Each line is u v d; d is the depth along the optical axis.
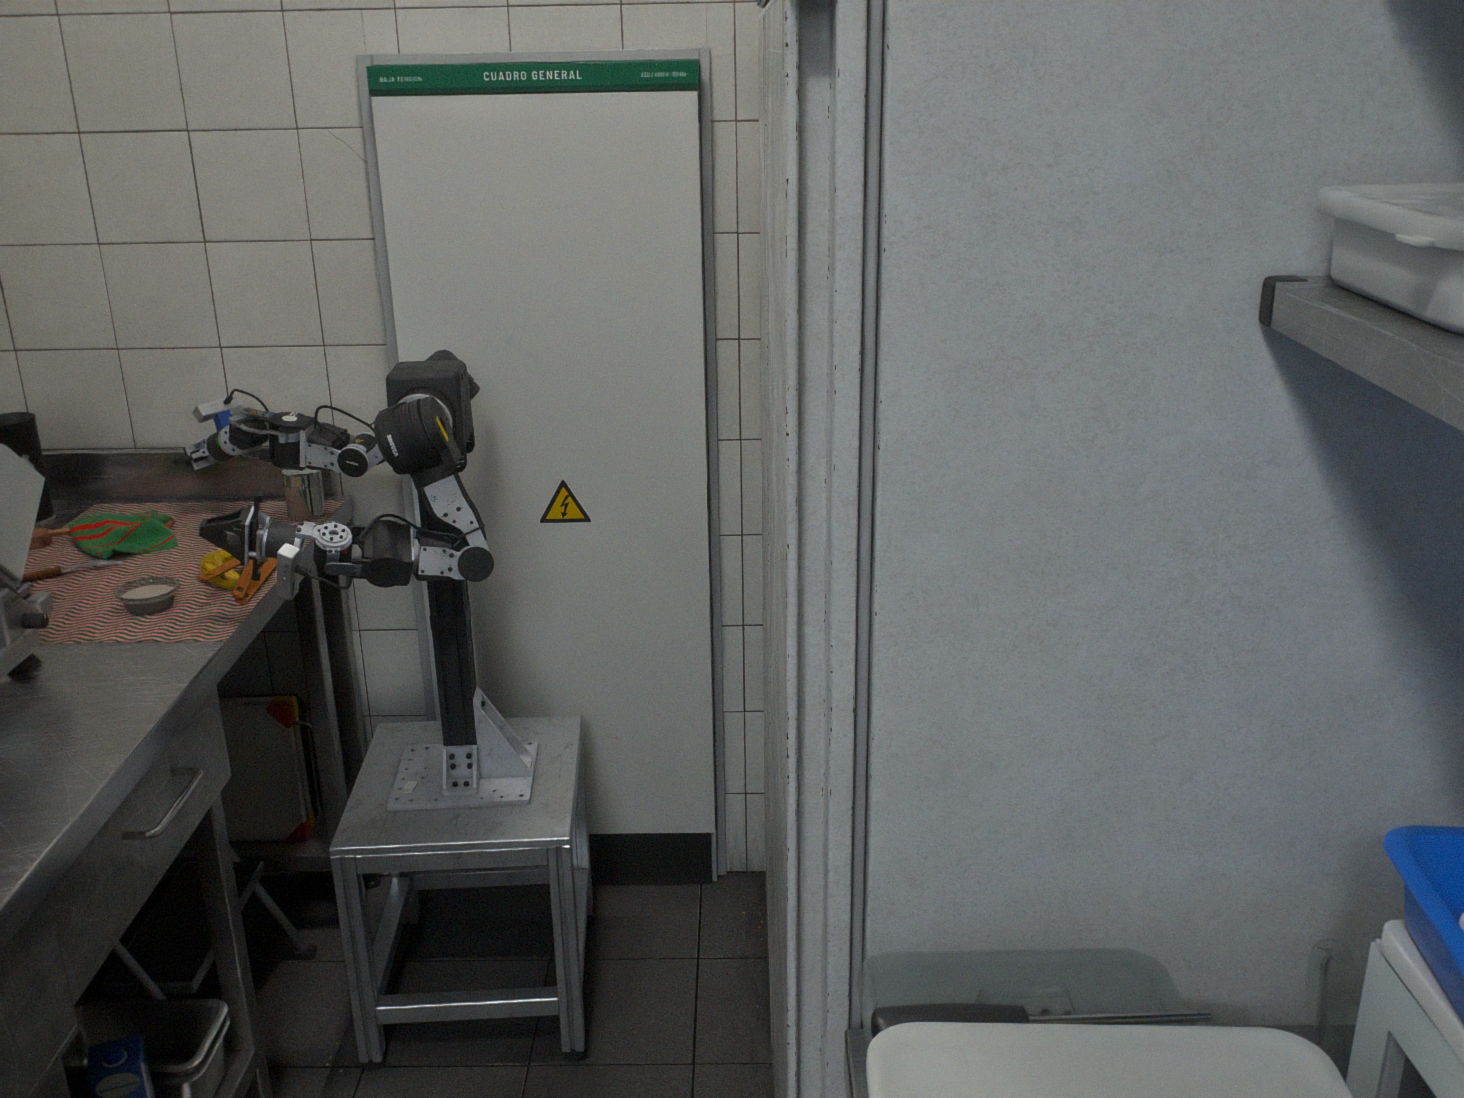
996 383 1.052
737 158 2.460
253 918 2.870
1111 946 1.237
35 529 2.453
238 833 2.778
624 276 2.477
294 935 2.721
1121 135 0.986
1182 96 0.976
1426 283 0.831
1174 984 1.252
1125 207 1.004
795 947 1.282
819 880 1.281
